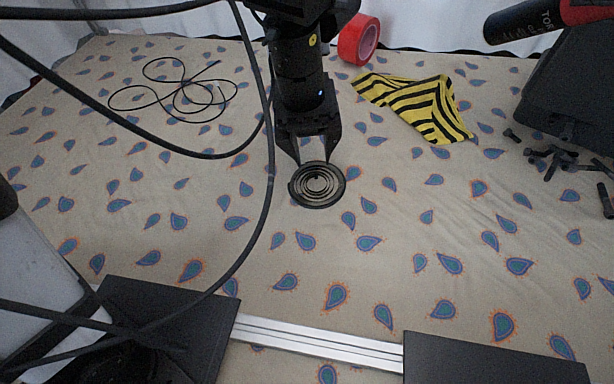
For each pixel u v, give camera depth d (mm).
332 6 265
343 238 454
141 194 518
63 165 566
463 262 424
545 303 388
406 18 706
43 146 599
